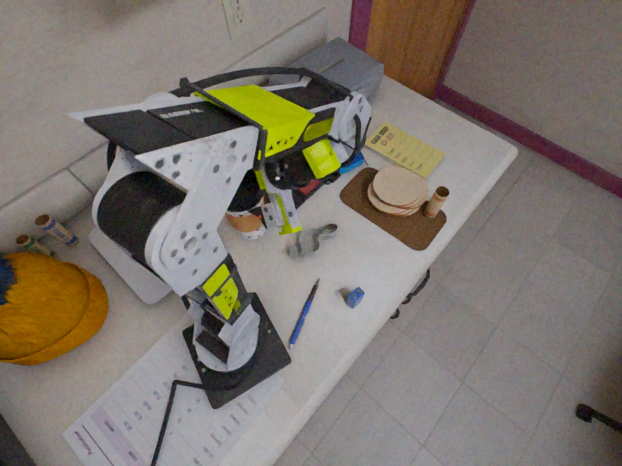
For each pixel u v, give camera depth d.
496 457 1.277
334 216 0.712
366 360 1.437
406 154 0.785
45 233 0.675
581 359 1.451
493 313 1.542
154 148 0.183
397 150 0.791
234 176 0.239
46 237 0.679
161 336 0.589
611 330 1.512
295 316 0.609
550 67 1.687
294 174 0.450
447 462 1.267
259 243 0.679
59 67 0.543
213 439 0.516
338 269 0.654
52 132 0.593
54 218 0.670
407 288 0.643
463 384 1.397
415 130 0.835
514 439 1.305
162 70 0.679
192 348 0.564
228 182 0.237
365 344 0.596
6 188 0.591
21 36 0.485
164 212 0.214
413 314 1.535
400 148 0.794
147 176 0.236
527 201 1.843
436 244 0.684
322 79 0.366
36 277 0.484
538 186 1.893
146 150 0.179
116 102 0.647
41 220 0.611
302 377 0.560
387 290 0.635
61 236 0.636
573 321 1.529
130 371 0.560
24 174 0.600
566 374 1.421
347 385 1.389
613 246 1.717
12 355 0.506
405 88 0.909
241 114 0.244
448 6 1.559
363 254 0.670
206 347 0.481
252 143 0.245
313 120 0.304
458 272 1.637
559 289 1.602
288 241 0.682
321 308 0.617
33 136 0.574
